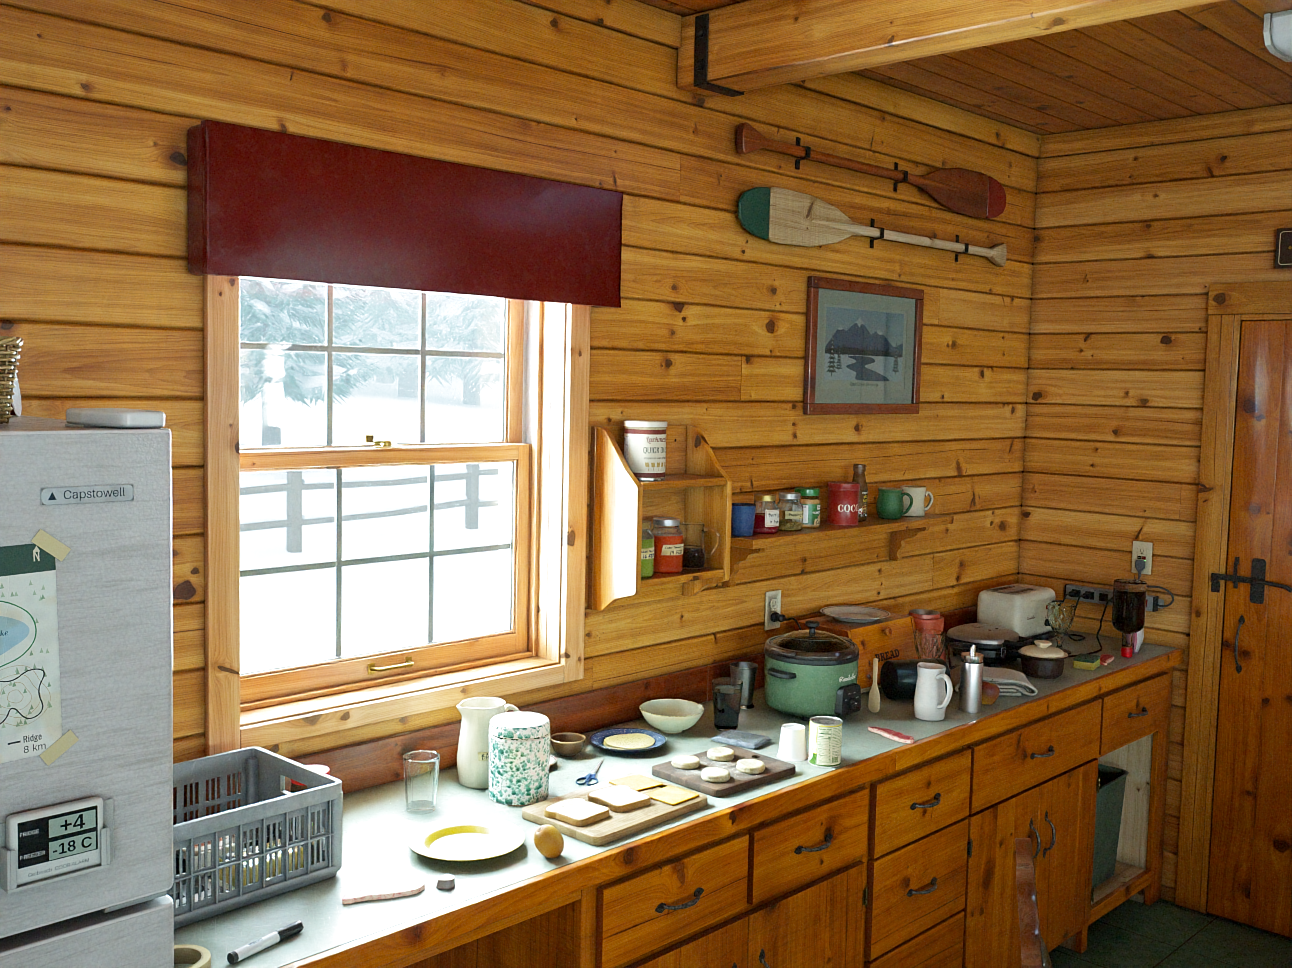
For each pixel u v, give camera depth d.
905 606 4.175
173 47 2.264
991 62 3.569
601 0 2.978
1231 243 4.147
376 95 2.574
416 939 2.011
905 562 4.156
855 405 3.846
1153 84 3.784
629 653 3.233
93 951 1.487
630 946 2.400
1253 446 4.104
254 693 2.580
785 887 2.750
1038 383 4.644
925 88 3.898
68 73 2.137
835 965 2.914
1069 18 2.523
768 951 2.722
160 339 2.284
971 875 3.355
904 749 3.040
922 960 3.200
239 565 2.406
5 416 1.523
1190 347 4.253
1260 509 4.096
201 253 2.258
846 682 3.262
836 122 3.711
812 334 3.663
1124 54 3.457
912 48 2.773
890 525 3.757
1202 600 4.238
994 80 3.778
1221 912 4.235
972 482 4.437
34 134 2.105
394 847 2.332
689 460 3.298
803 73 3.019
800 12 2.920
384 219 2.500
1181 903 4.329
